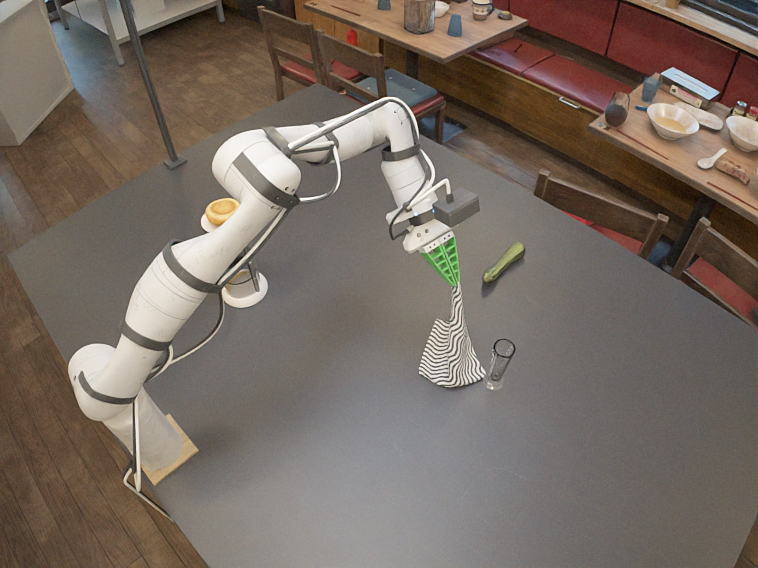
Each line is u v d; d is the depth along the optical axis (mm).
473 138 2967
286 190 686
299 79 2627
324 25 3675
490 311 1219
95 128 3142
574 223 1414
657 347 1142
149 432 863
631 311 1212
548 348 1149
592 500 920
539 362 1125
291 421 1041
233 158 664
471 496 936
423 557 864
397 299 1245
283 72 2691
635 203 2601
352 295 1254
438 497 936
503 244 1362
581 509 909
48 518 1565
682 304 1223
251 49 3798
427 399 1072
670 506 899
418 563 857
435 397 1074
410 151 913
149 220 1439
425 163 914
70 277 1300
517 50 2823
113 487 1657
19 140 3062
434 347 1154
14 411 1831
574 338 1165
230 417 1045
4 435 1761
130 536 1548
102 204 1492
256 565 853
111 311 1225
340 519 911
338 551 872
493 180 1536
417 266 1313
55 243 1386
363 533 894
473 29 2385
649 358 1123
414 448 1001
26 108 3098
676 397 1055
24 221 2567
